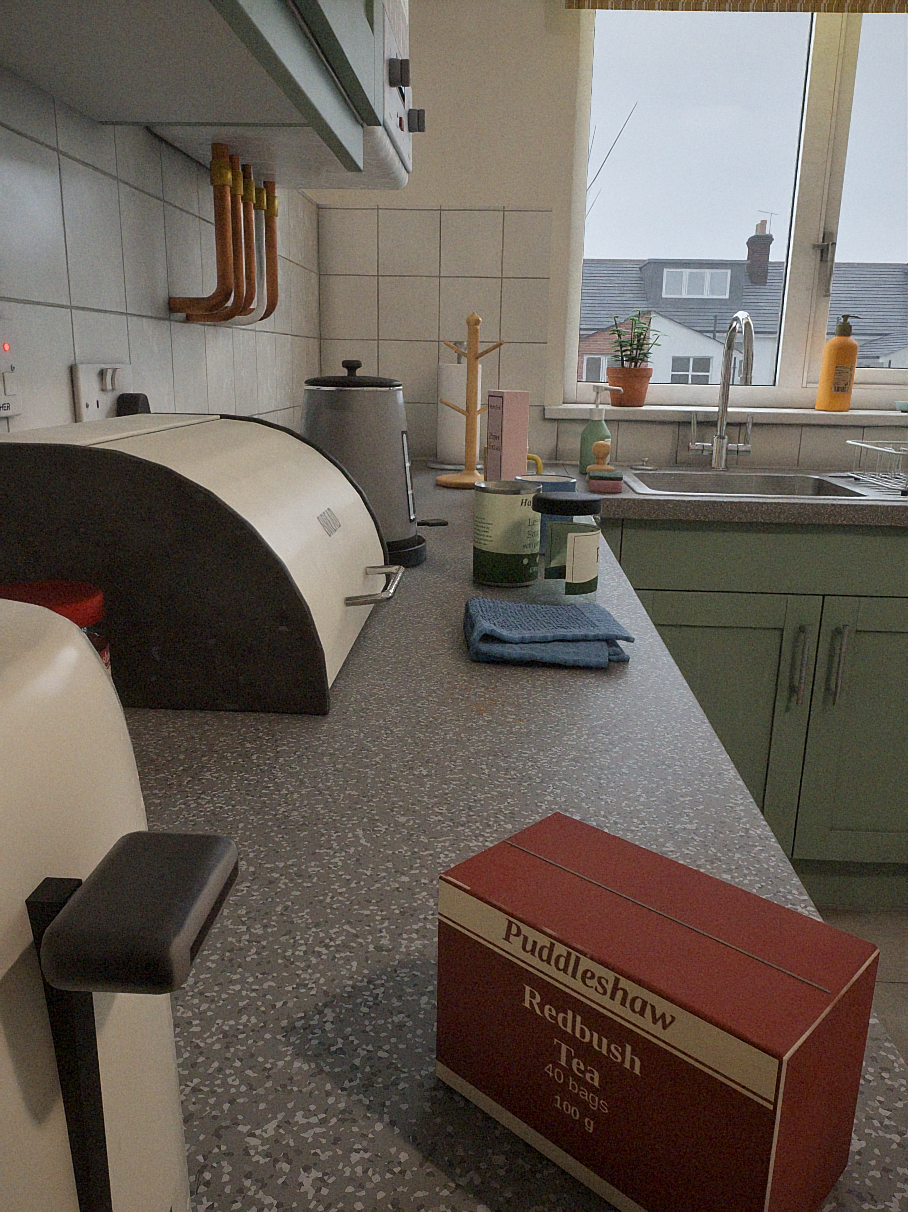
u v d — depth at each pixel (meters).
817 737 1.896
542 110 2.154
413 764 0.580
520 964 0.287
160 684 0.657
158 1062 0.202
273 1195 0.280
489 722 0.650
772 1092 0.232
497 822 0.509
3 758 0.149
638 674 0.757
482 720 0.654
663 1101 0.257
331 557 0.772
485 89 2.149
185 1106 0.312
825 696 1.873
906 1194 0.284
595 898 0.294
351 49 0.812
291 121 1.006
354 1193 0.281
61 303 0.954
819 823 1.943
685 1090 0.251
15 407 0.852
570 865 0.313
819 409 2.333
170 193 1.252
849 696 1.879
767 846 0.489
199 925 0.142
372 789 0.546
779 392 2.441
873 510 1.741
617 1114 0.269
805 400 2.443
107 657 0.542
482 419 2.331
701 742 0.623
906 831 1.947
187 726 0.633
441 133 2.177
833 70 2.247
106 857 0.155
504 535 1.025
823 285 2.380
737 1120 0.241
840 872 2.035
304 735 0.622
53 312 0.938
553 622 0.830
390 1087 0.322
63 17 0.708
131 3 0.677
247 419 0.975
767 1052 0.231
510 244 2.225
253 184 1.344
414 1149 0.297
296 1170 0.289
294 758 0.586
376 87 0.968
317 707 0.656
